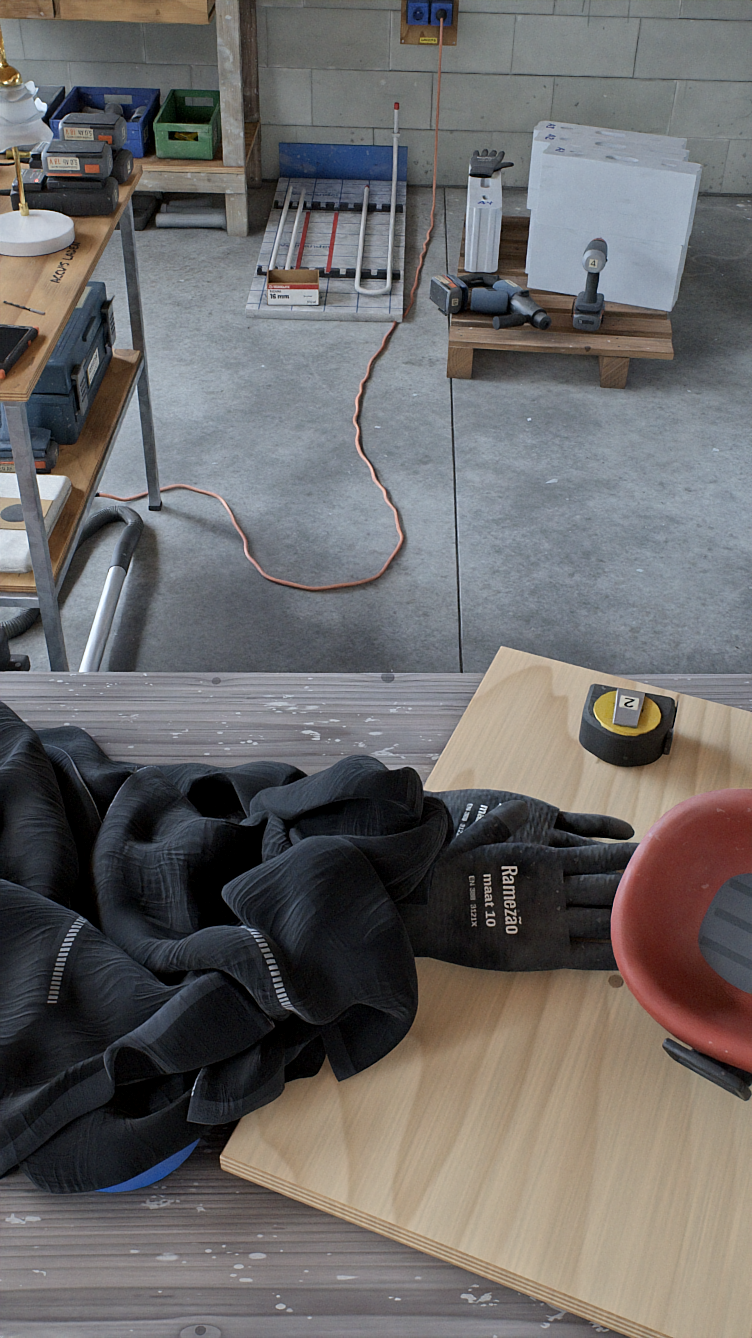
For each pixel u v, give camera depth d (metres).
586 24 4.554
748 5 4.501
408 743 1.163
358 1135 0.843
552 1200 0.811
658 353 3.589
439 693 1.218
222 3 4.033
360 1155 0.832
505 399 3.600
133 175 2.606
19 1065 0.846
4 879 0.993
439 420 3.498
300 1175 0.820
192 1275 0.787
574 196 3.704
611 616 2.826
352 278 4.157
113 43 4.635
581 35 4.576
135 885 0.966
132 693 1.209
